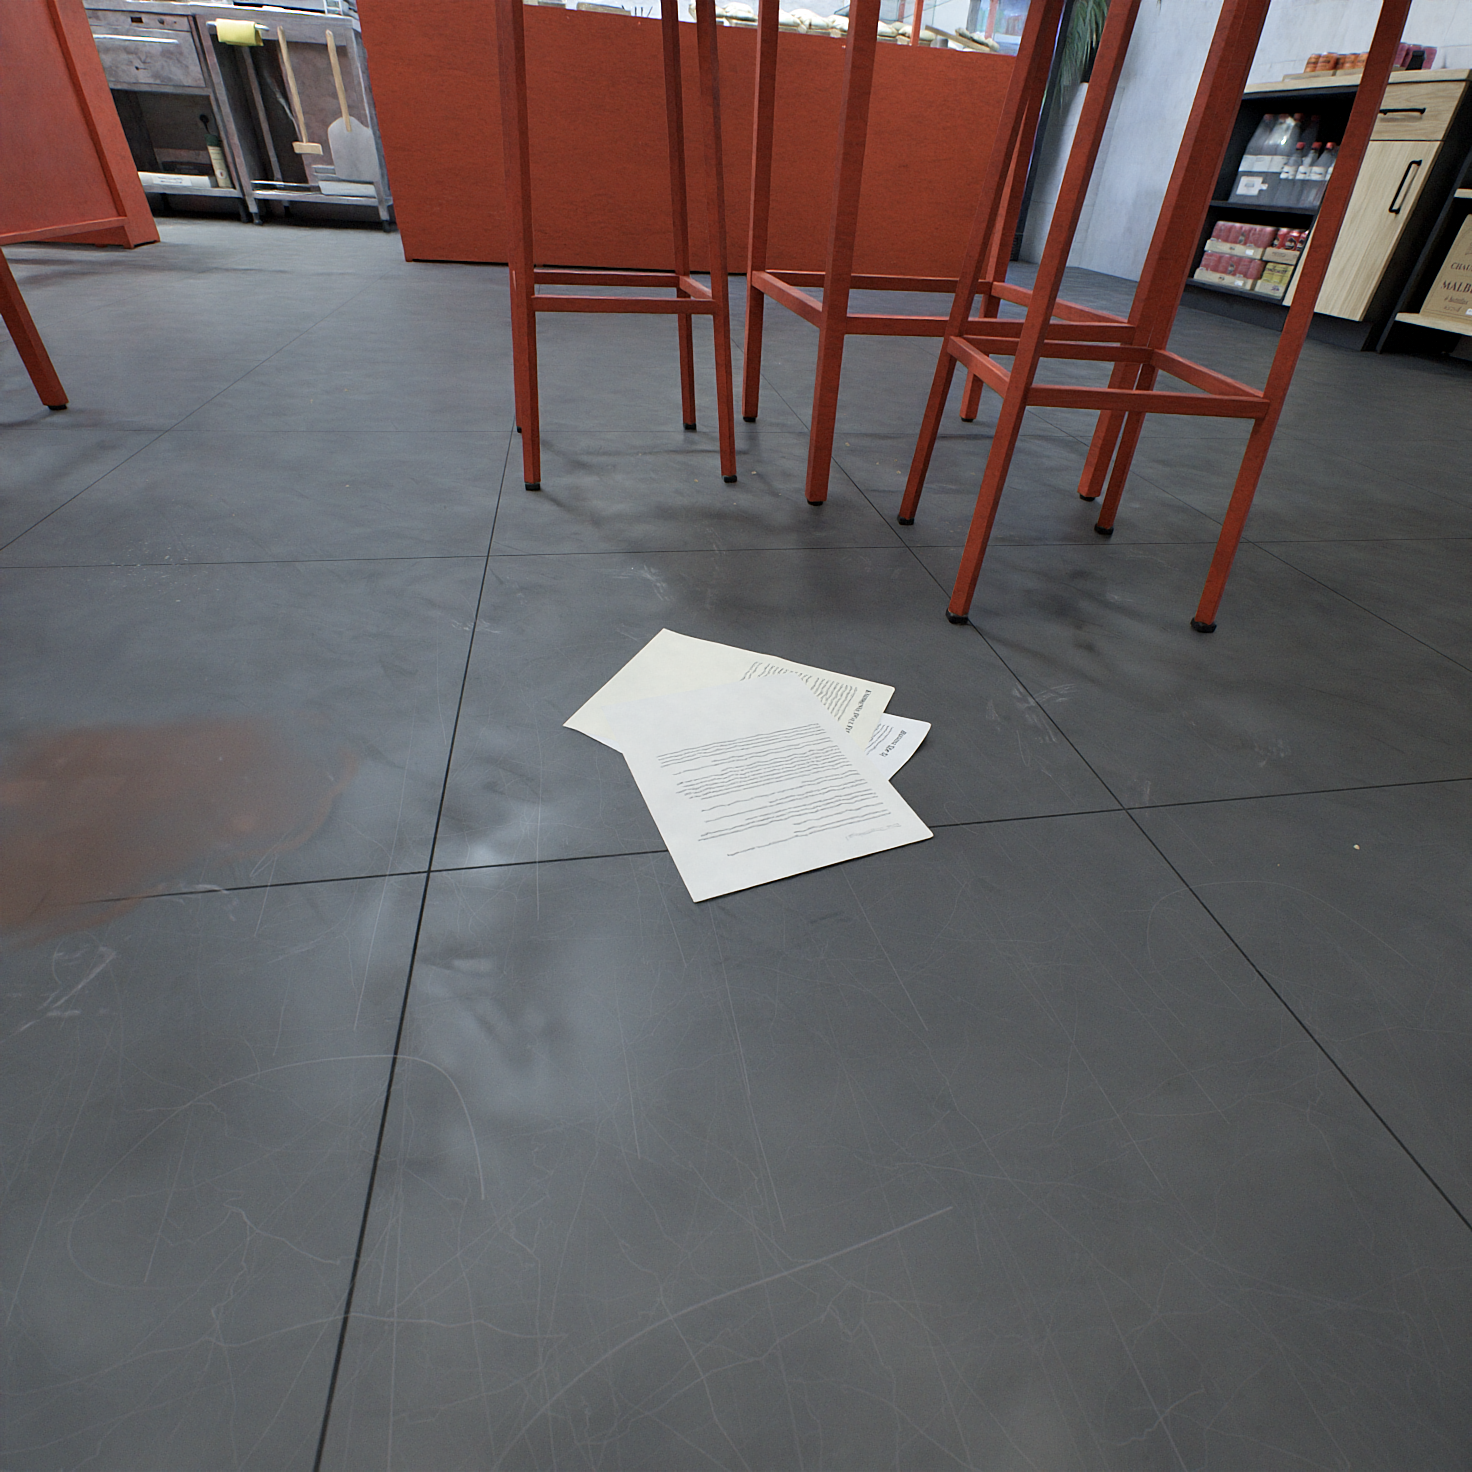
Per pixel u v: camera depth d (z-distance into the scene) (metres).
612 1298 0.397
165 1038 0.495
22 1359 0.366
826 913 0.609
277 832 0.644
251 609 0.933
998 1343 0.391
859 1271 0.413
